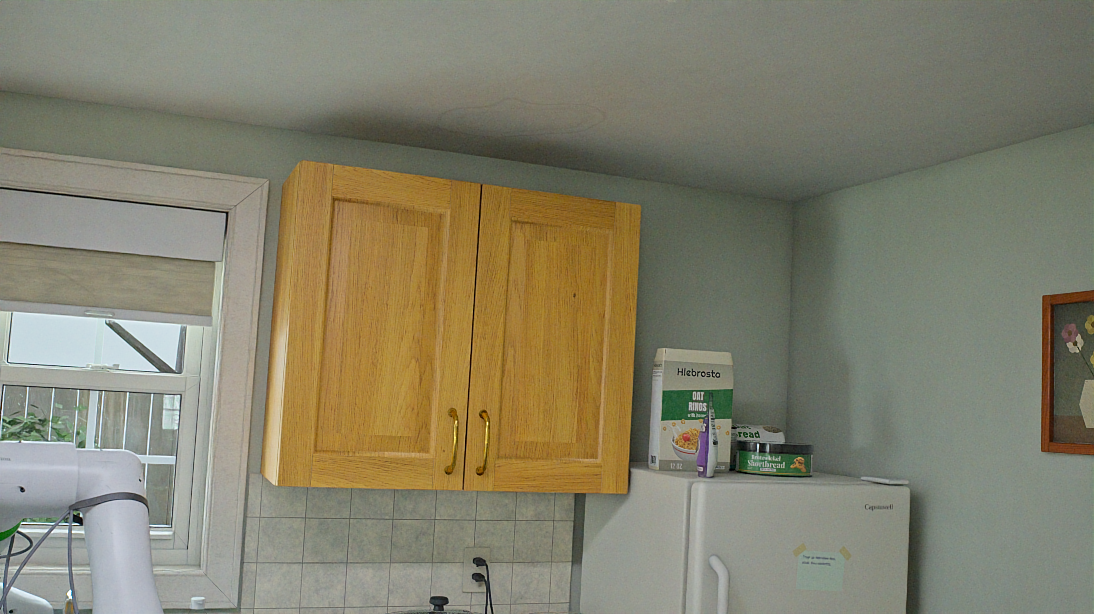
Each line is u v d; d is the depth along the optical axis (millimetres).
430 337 2275
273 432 2241
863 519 2290
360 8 1672
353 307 2210
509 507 2643
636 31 1712
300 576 2436
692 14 1622
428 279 2279
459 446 2279
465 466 2281
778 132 2286
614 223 2456
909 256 2548
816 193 2900
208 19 1755
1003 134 2185
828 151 2425
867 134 2256
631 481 2441
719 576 2095
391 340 2237
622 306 2449
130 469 1694
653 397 2482
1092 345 2010
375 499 2515
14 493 1566
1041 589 2080
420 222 2280
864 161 2500
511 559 2637
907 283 2547
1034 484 2124
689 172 2732
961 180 2399
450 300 2291
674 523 2231
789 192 2909
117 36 1863
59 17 1772
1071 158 2102
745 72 1889
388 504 2527
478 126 2381
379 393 2220
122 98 2286
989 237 2302
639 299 2828
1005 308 2241
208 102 2288
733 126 2259
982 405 2281
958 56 1731
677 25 1673
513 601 2632
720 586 2090
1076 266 2070
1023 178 2221
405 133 2482
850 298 2754
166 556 2395
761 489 2195
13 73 2124
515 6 1630
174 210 2391
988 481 2244
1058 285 2110
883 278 2634
